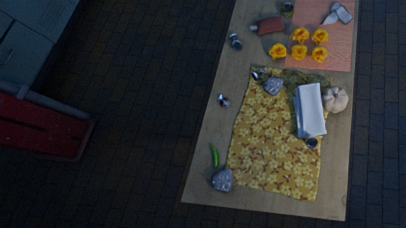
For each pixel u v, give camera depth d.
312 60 1.130
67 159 1.806
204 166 0.979
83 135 1.857
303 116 0.983
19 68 1.827
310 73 1.111
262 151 0.994
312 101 0.984
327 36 1.131
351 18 1.194
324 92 0.984
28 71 1.884
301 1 1.248
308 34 1.140
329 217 0.907
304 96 0.991
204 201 0.935
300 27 1.135
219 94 1.031
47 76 2.068
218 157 0.990
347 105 1.055
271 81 1.052
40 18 1.925
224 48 1.165
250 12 1.234
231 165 0.977
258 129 1.026
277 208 0.921
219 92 1.088
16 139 1.456
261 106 1.060
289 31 1.190
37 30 1.915
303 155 0.985
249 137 1.015
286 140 1.008
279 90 1.059
